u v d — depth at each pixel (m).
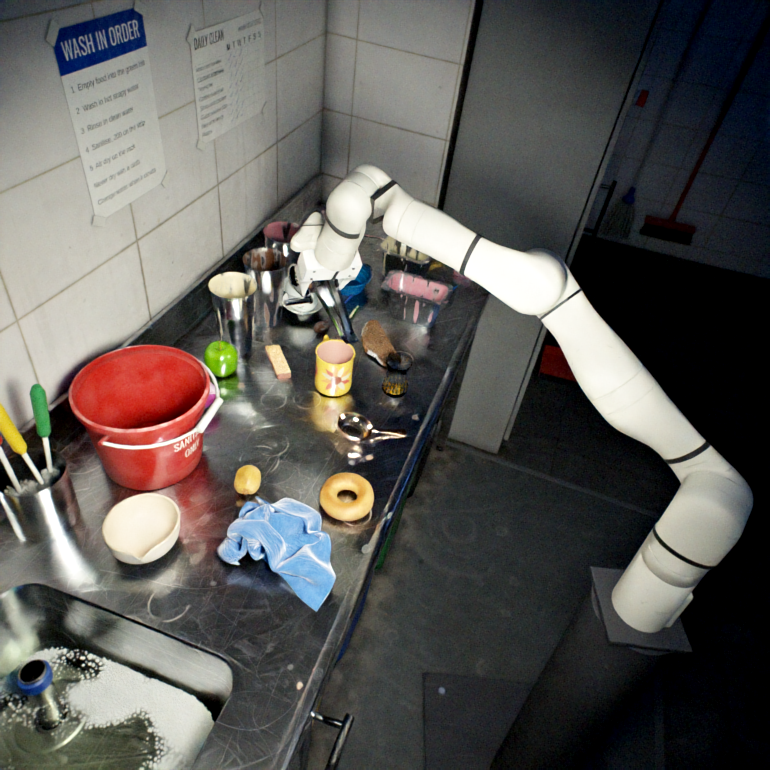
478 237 0.935
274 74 1.594
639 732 1.853
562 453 2.628
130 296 1.304
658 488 2.549
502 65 1.724
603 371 0.929
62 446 1.227
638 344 3.277
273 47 1.554
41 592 1.045
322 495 1.184
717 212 3.602
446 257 0.962
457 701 1.832
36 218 1.023
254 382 1.431
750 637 2.121
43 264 1.064
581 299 0.969
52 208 1.047
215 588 1.054
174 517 1.101
